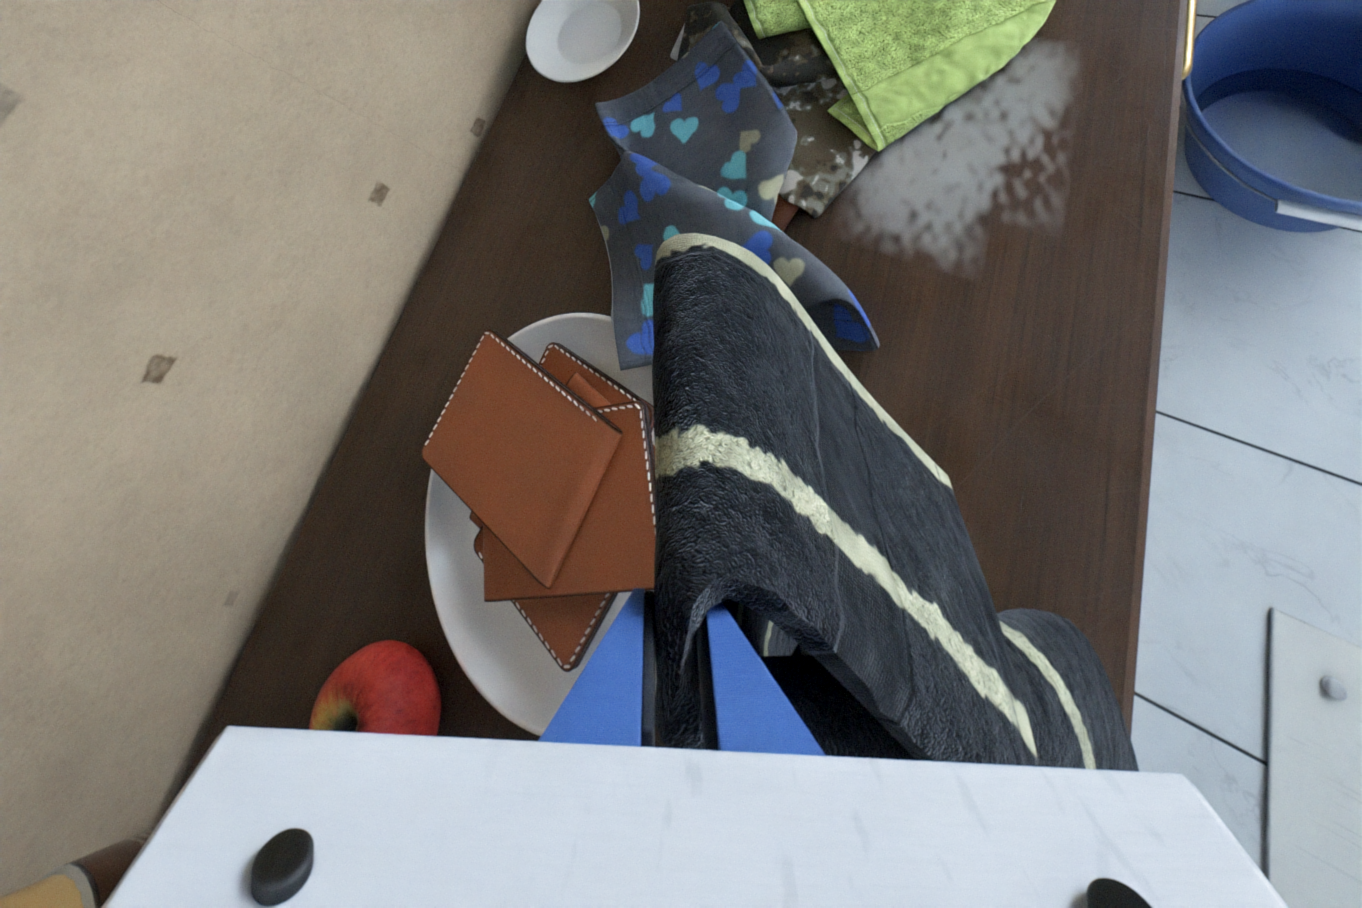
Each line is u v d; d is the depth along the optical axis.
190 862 0.074
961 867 0.072
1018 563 0.335
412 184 0.565
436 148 0.583
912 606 0.166
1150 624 0.864
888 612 0.155
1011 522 0.343
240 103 0.438
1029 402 0.363
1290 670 0.794
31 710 0.382
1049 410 0.358
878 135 0.447
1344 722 0.762
